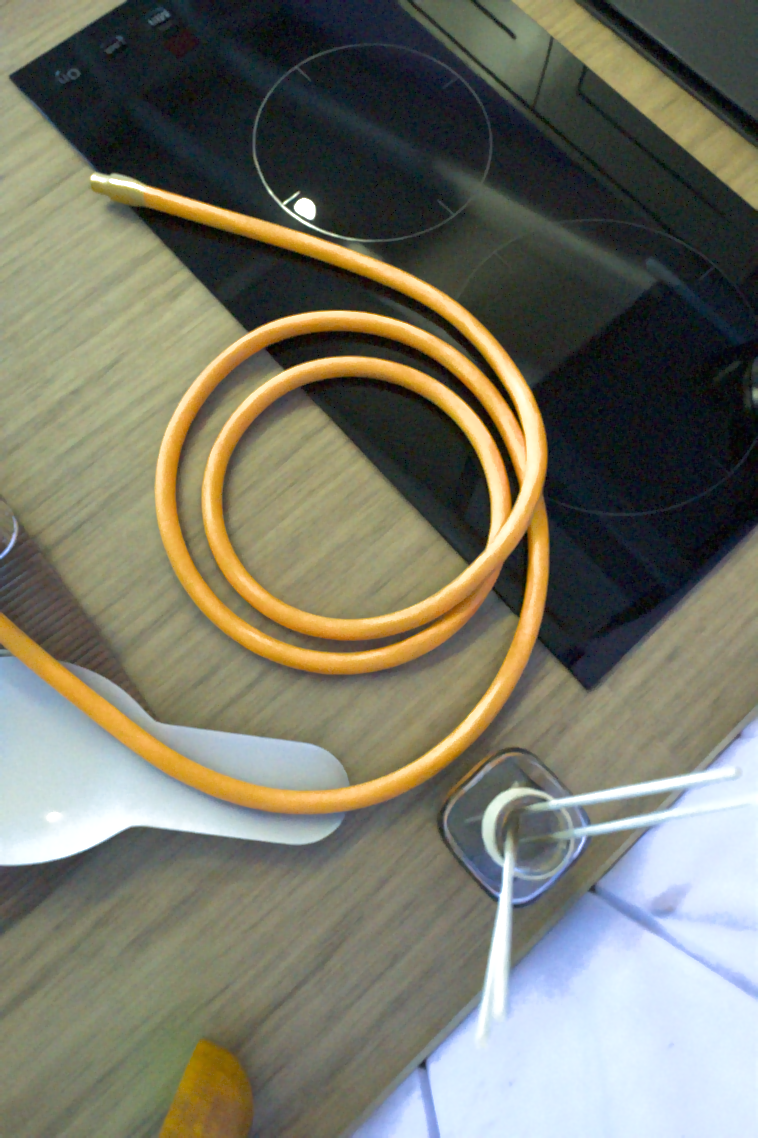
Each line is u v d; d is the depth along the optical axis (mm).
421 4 457
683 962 228
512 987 308
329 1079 314
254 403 379
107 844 337
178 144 429
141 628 362
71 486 380
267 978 324
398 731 351
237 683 356
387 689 356
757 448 385
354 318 389
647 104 445
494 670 359
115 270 412
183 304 407
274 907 331
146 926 328
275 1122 310
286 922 330
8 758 334
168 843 337
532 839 280
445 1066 294
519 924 331
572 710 355
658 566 369
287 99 438
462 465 381
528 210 420
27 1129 309
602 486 379
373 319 389
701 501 378
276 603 355
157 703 353
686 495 378
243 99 437
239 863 336
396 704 354
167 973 324
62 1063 315
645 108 445
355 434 384
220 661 358
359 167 426
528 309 404
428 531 376
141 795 328
